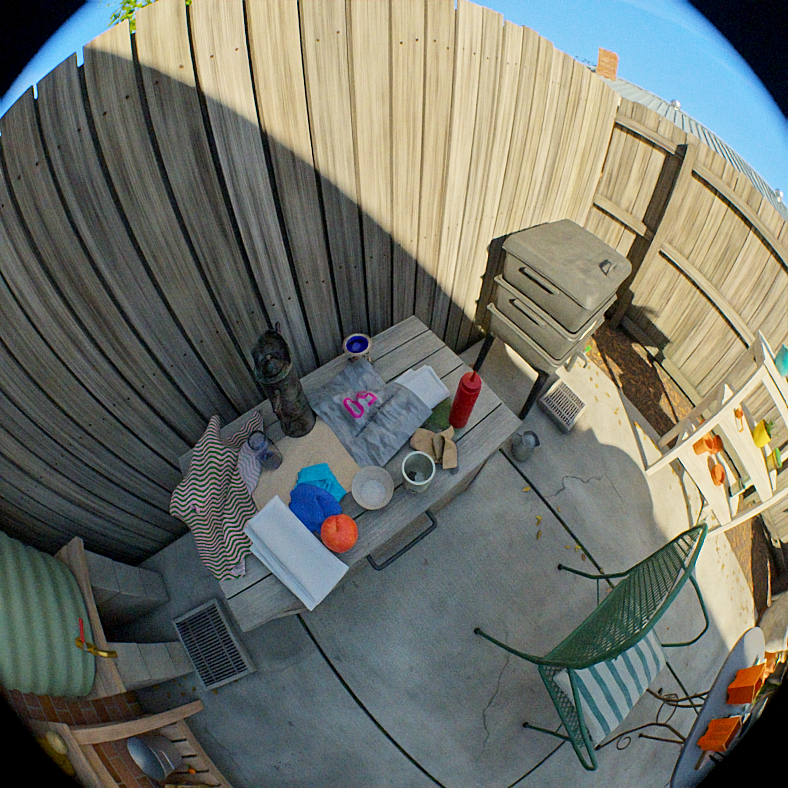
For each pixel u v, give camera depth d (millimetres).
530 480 1273
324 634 943
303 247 706
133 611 792
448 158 753
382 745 669
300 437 788
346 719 739
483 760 588
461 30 397
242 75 310
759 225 436
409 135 626
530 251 922
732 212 605
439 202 862
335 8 264
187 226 475
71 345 405
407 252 946
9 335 240
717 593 722
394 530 661
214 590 1002
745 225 553
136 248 430
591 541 1088
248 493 682
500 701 753
